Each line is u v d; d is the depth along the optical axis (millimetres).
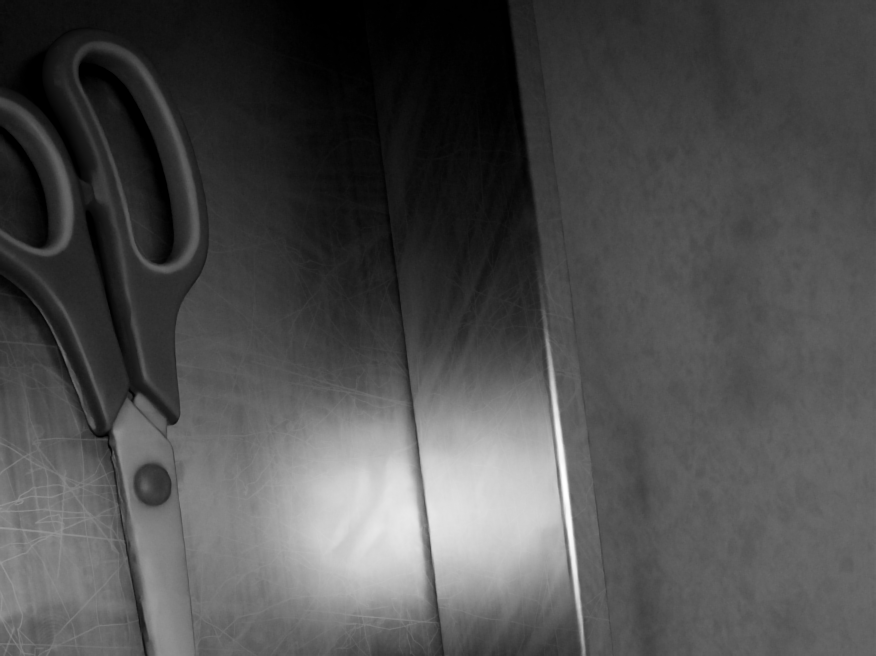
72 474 322
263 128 361
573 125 434
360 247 383
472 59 353
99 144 315
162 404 328
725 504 411
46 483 317
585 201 436
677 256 411
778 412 391
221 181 352
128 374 326
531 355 353
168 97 327
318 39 374
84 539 324
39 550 316
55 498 319
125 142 332
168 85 341
